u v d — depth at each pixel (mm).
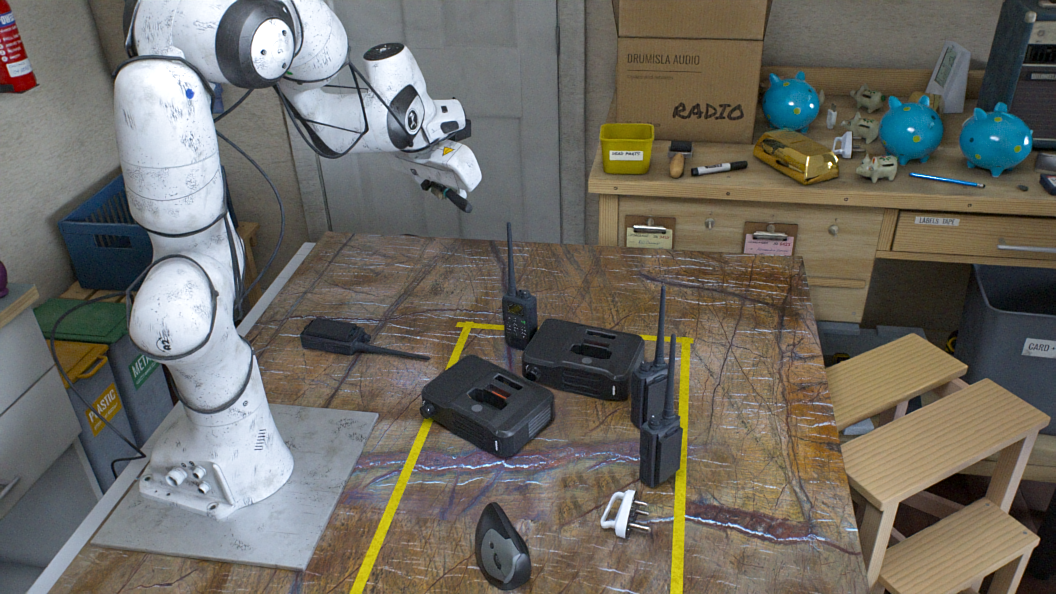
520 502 1230
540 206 2585
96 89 2561
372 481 1276
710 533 1169
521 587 1104
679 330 1577
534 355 1437
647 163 1824
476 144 2519
